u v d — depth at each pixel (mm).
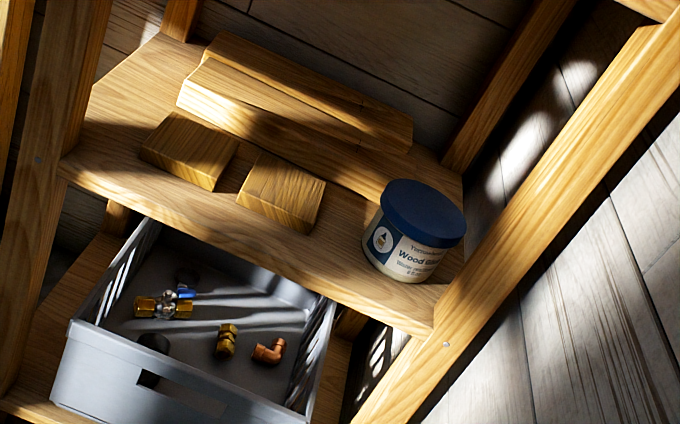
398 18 921
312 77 935
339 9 928
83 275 1054
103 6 575
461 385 707
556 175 566
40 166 652
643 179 543
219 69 839
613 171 596
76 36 574
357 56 958
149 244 1106
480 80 946
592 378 490
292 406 928
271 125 791
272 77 883
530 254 610
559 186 570
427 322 680
